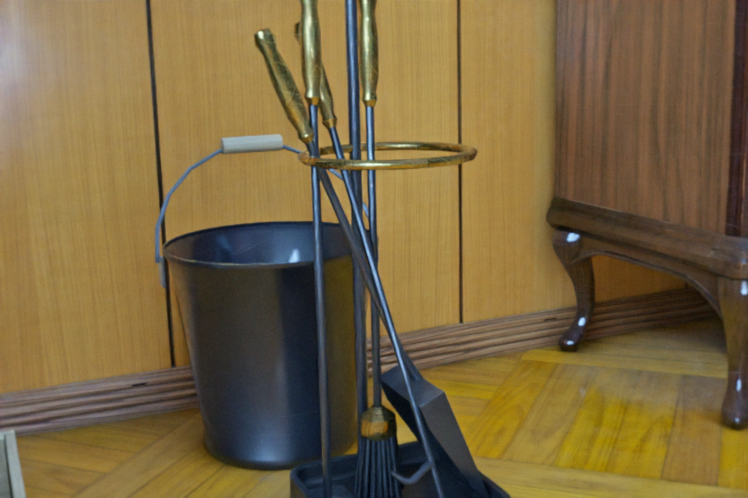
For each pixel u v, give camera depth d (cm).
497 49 151.4
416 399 100.7
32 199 126.9
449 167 151.6
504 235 158.1
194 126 134.0
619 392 140.8
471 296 157.6
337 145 100.4
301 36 93.6
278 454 117.2
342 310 115.3
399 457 107.8
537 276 162.2
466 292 157.0
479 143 153.1
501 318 160.5
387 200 148.2
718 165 122.8
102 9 126.2
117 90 128.8
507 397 140.1
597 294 168.1
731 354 127.4
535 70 154.9
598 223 145.7
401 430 129.0
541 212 160.2
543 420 131.1
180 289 116.0
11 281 127.6
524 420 131.3
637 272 170.9
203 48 132.5
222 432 118.6
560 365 153.4
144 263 134.6
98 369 134.6
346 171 100.3
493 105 152.9
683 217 129.9
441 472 113.2
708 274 127.4
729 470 114.0
